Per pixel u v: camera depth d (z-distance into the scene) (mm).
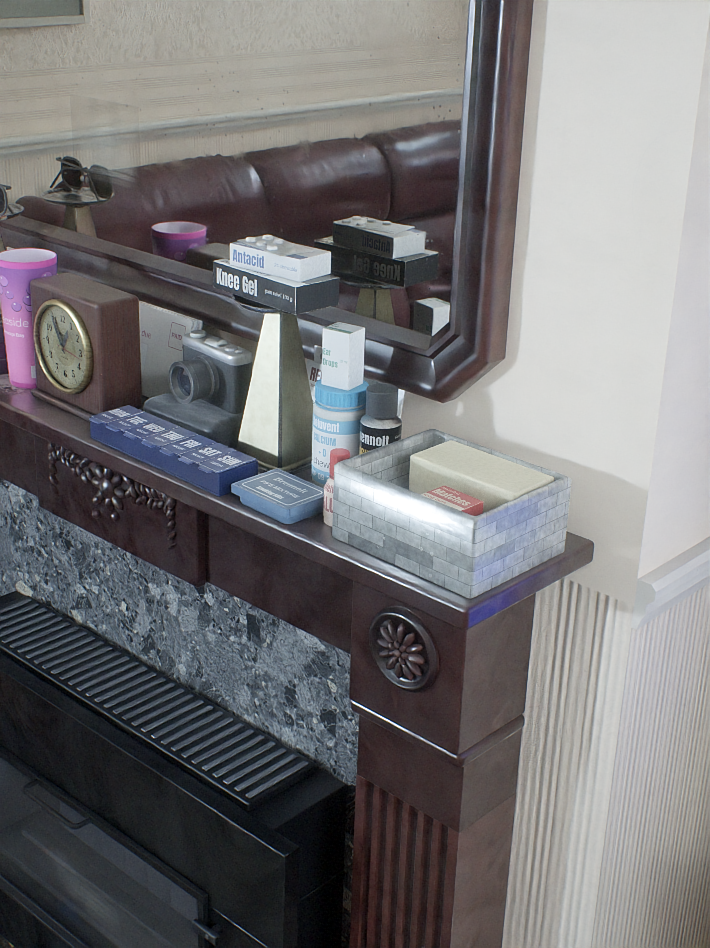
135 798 1745
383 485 1279
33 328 1662
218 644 1821
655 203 1219
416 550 1270
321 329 1523
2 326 1741
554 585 1419
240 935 1661
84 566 1998
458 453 1353
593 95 1232
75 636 1996
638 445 1301
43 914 1977
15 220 1884
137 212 1707
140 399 1635
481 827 1501
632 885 1563
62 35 1715
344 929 1798
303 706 1730
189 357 1598
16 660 1947
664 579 1348
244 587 1631
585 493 1359
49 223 1843
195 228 1639
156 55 1604
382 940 1610
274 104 1493
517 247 1336
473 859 1508
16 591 2148
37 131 1806
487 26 1264
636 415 1293
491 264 1326
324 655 1674
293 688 1735
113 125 1694
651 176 1214
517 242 1334
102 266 1770
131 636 1962
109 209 1745
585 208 1270
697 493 1389
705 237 1244
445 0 1301
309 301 1402
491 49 1266
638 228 1237
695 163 1191
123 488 1725
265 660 1759
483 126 1297
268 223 1550
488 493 1286
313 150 1472
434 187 1371
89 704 1840
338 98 1427
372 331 1468
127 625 1961
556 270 1311
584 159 1257
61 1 1698
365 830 1581
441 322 1413
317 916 1746
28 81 1790
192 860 1691
